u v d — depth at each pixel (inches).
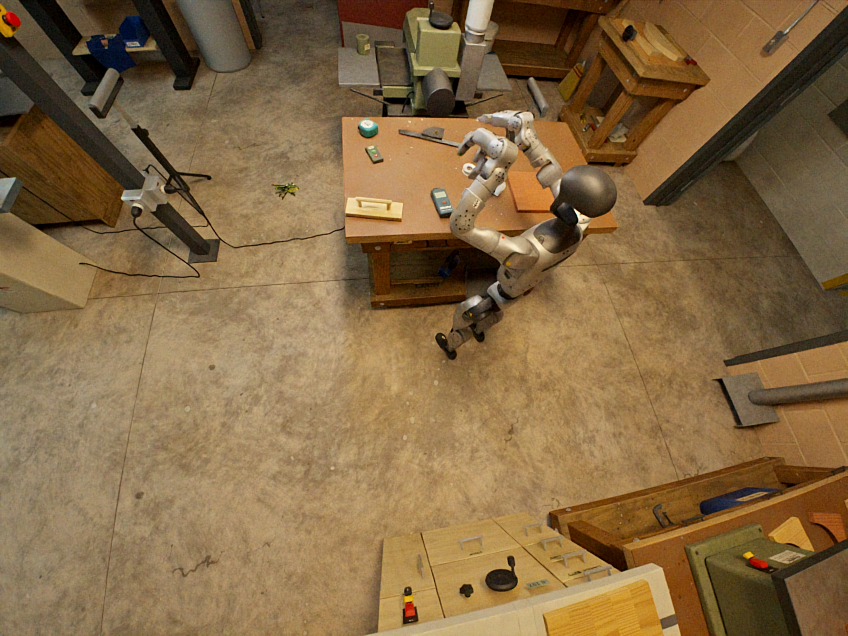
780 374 64.92
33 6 72.76
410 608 28.45
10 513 49.66
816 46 50.84
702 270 89.74
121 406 59.18
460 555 41.53
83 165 66.46
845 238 85.80
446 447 62.72
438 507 58.21
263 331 68.46
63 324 64.21
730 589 29.68
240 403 61.98
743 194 107.92
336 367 66.96
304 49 114.52
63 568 47.73
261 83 103.53
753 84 63.39
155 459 56.26
